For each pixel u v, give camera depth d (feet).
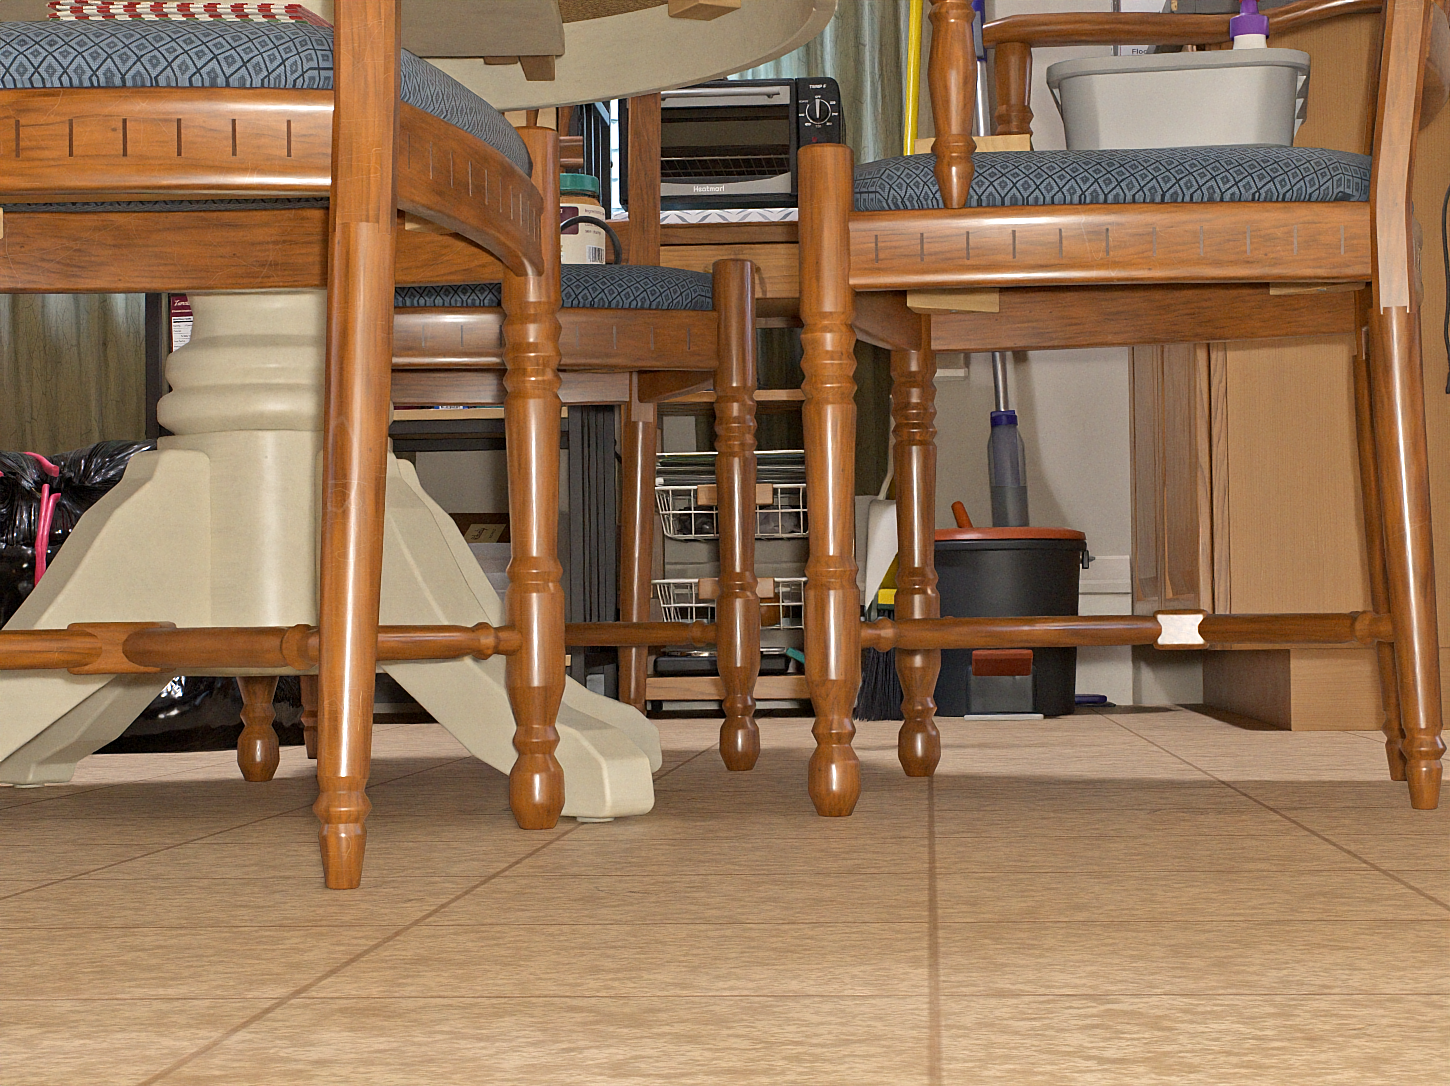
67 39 4.949
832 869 5.133
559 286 6.272
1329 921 4.166
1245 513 10.926
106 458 10.886
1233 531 10.927
